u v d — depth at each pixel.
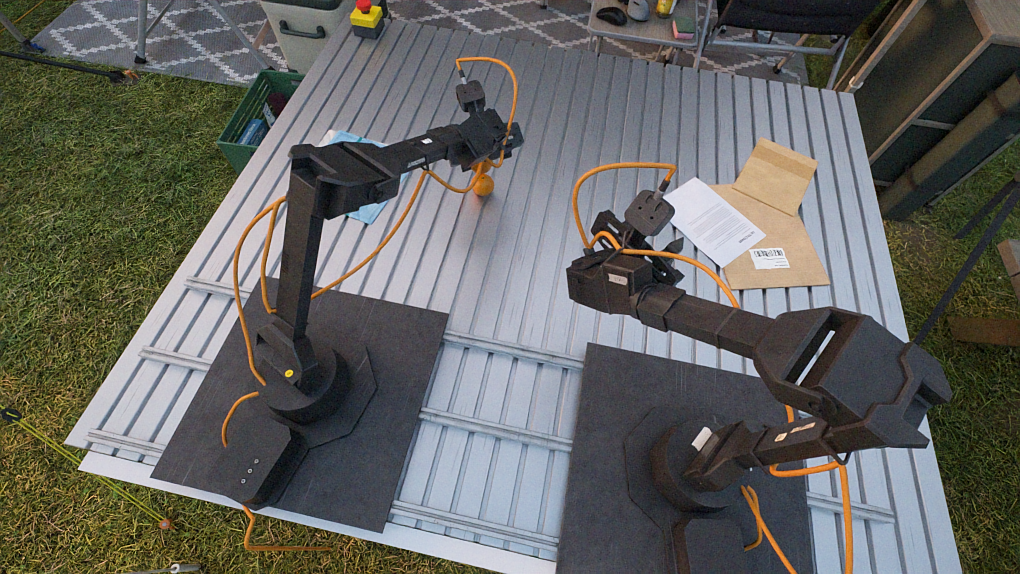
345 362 0.816
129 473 0.756
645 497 0.730
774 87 1.278
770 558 0.703
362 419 0.782
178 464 0.738
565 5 2.718
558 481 0.770
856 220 1.061
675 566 0.686
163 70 2.323
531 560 0.716
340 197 0.532
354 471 0.742
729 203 1.067
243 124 2.147
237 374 0.811
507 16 2.642
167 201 1.921
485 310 0.918
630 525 0.718
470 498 0.753
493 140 0.786
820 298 0.957
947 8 1.660
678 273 0.643
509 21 2.620
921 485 0.787
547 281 0.955
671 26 1.802
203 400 0.788
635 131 1.176
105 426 0.787
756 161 1.133
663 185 0.561
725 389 0.829
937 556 0.736
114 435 0.761
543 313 0.919
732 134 1.183
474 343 0.861
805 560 0.703
